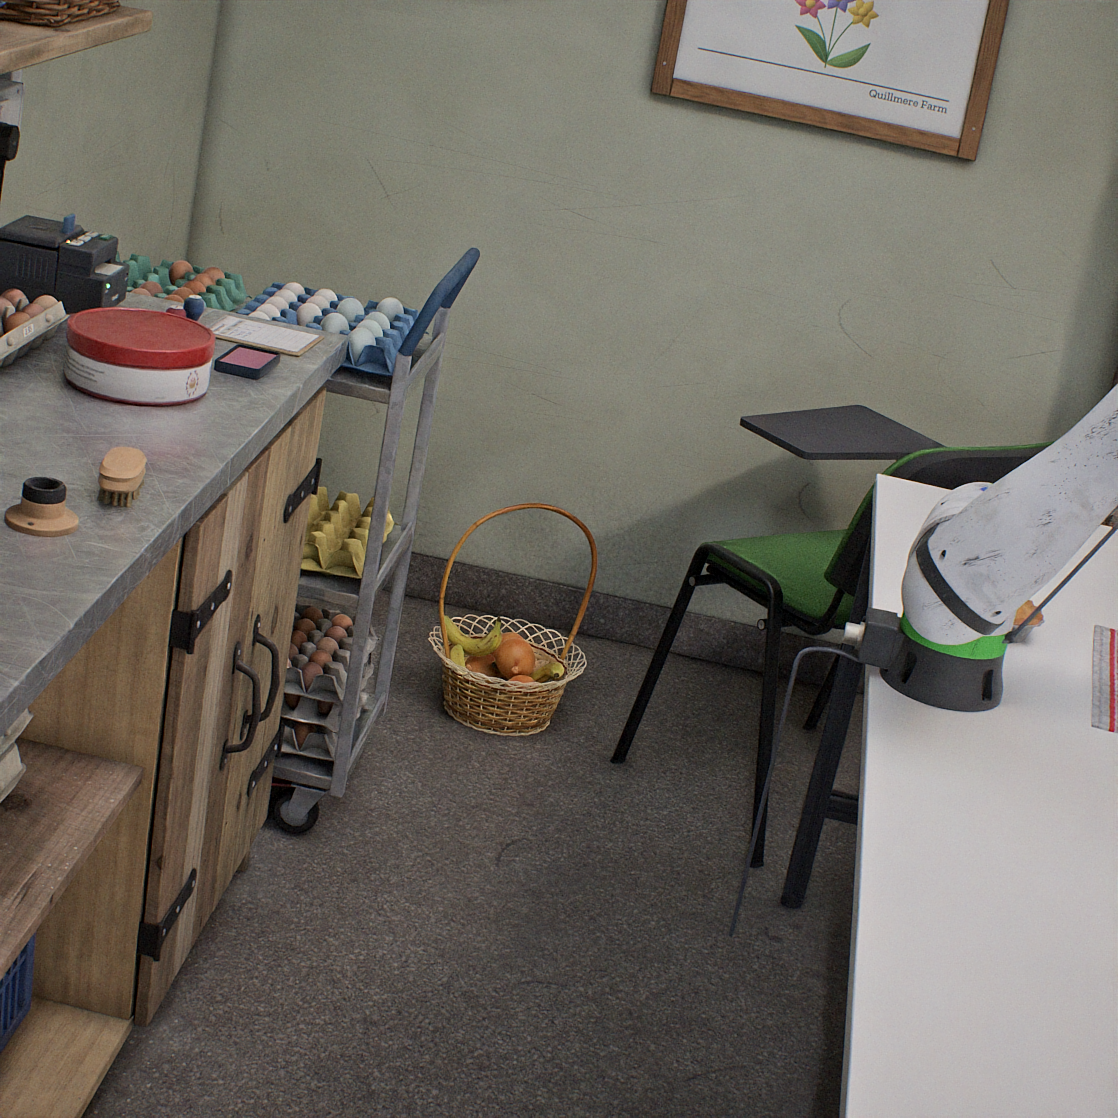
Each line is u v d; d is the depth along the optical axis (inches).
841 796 137.87
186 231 171.34
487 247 169.68
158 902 104.50
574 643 176.88
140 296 121.24
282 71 167.18
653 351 170.61
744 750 162.66
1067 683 103.06
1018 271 164.26
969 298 165.54
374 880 134.00
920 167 162.70
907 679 98.54
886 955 74.53
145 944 105.27
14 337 103.02
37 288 114.76
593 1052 119.75
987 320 165.91
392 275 171.53
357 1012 119.37
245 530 107.36
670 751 160.17
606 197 167.01
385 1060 115.34
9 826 93.84
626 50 162.93
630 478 174.39
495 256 169.84
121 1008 106.63
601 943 131.57
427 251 170.47
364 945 126.38
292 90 167.58
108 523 86.89
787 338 168.71
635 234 167.67
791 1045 123.92
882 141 162.46
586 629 178.90
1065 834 86.56
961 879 81.14
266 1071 112.24
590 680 170.20
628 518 175.54
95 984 106.37
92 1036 104.87
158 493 91.25
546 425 173.90
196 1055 112.38
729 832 149.10
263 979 120.79
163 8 150.58
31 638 75.02
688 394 171.37
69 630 76.52
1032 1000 73.08
